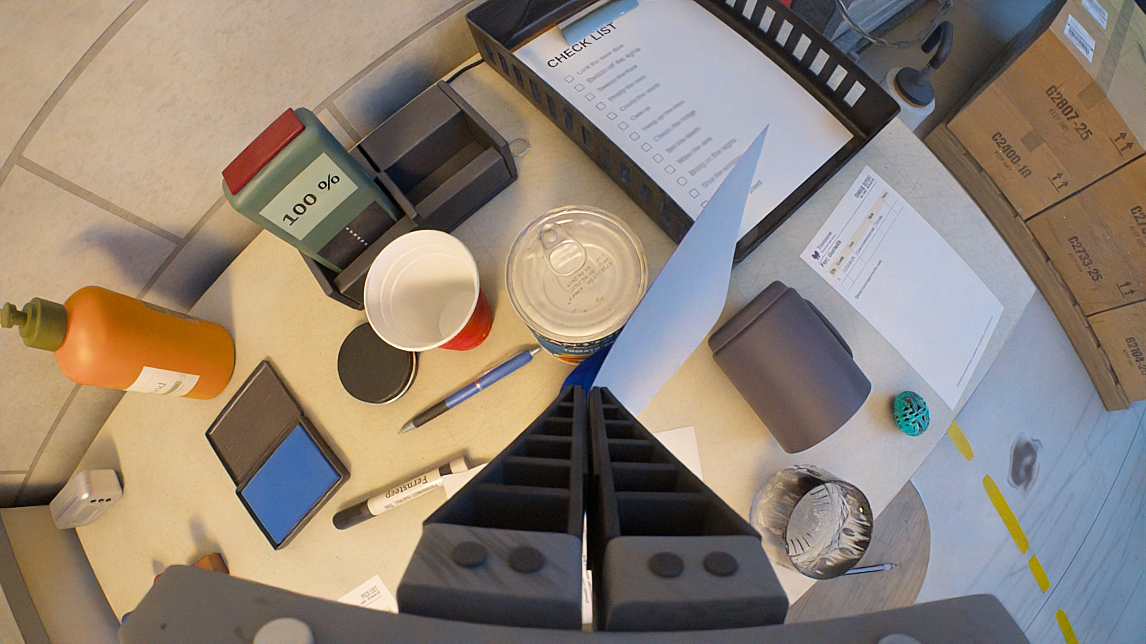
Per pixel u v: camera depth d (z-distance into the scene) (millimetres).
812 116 413
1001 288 386
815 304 392
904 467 365
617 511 66
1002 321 380
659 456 88
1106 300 903
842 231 401
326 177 273
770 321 308
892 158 412
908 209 402
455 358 396
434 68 451
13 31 119
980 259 392
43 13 130
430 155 388
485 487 71
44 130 183
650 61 428
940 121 1238
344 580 368
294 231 288
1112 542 970
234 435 390
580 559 56
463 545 54
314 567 371
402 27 376
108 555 375
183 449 393
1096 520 993
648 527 71
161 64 231
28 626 242
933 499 1058
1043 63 707
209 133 312
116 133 238
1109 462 1021
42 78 158
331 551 373
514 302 288
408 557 371
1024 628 960
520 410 387
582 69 429
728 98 418
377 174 360
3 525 279
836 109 418
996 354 376
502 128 430
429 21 392
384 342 375
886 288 391
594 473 80
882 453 368
